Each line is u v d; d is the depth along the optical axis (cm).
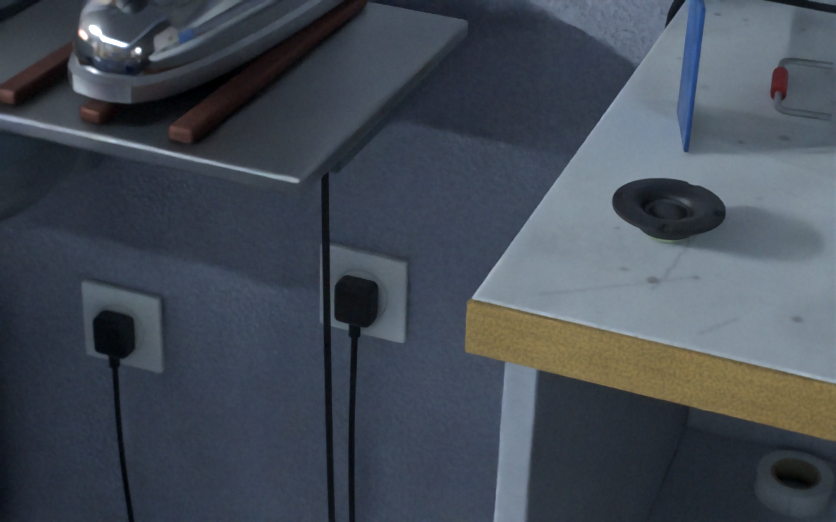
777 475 130.4
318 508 157.5
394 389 148.3
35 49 96.5
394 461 152.0
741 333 73.9
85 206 150.8
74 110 89.4
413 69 97.8
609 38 126.9
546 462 85.4
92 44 87.9
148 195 147.9
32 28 99.3
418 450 150.5
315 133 89.0
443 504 152.3
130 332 152.5
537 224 81.8
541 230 81.3
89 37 88.0
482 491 150.1
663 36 106.0
